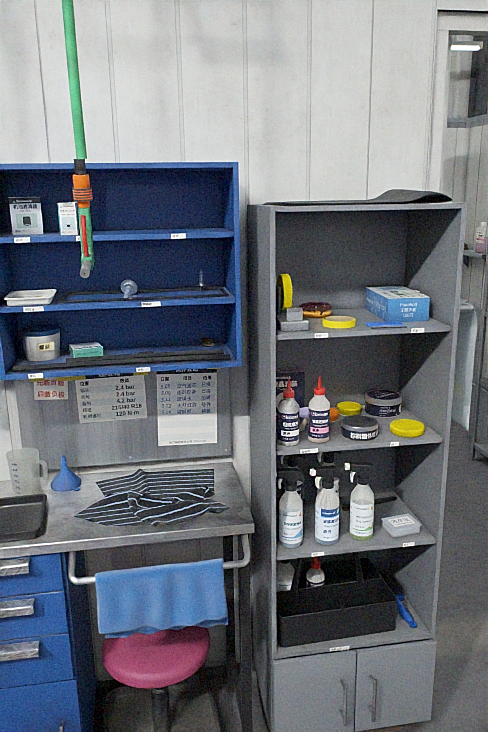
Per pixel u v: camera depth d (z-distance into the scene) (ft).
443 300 5.754
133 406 6.528
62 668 5.622
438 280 5.828
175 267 6.149
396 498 6.979
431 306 6.001
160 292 5.967
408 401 6.663
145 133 5.969
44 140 5.841
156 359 5.675
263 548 6.326
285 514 5.999
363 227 6.355
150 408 6.565
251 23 5.875
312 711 6.374
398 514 6.689
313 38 5.997
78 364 5.564
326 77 6.108
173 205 5.996
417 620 6.659
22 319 6.037
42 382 6.308
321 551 6.023
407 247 6.463
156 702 6.427
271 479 5.693
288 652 6.224
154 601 5.321
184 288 6.038
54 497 6.052
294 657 6.657
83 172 4.009
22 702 5.644
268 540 6.014
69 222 5.322
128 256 6.049
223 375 6.603
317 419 5.779
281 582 6.686
